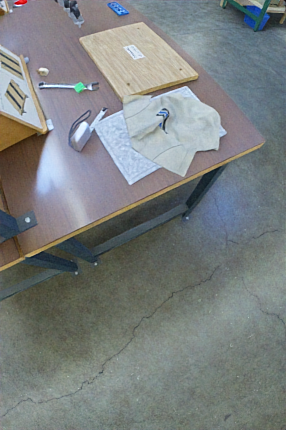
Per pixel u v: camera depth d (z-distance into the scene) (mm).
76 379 1107
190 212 1395
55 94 657
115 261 1343
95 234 1390
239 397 1075
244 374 1127
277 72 1972
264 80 1904
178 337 1210
